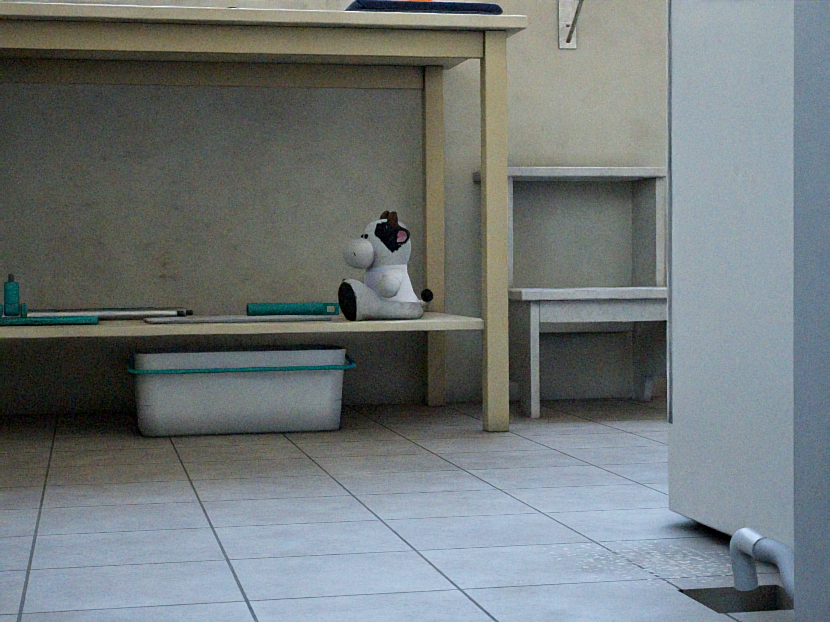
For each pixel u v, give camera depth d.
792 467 1.479
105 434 2.788
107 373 3.204
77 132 3.176
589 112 3.402
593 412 3.109
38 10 2.553
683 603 1.383
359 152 3.299
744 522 1.589
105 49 2.618
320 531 1.766
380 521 1.830
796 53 1.134
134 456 2.467
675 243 1.763
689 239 1.722
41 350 3.175
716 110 1.643
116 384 3.208
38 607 1.391
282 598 1.417
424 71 3.236
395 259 2.845
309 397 2.789
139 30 2.628
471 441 2.629
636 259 3.371
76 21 2.607
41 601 1.415
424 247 3.262
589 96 3.401
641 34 3.421
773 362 1.516
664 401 3.336
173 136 3.217
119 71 3.113
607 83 3.408
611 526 1.783
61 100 3.168
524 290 2.982
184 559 1.608
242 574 1.528
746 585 1.391
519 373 3.092
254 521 1.838
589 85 3.400
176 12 2.600
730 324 1.616
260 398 2.767
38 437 2.751
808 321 1.121
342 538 1.720
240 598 1.419
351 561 1.588
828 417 1.094
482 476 2.203
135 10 2.586
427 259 3.245
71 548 1.676
